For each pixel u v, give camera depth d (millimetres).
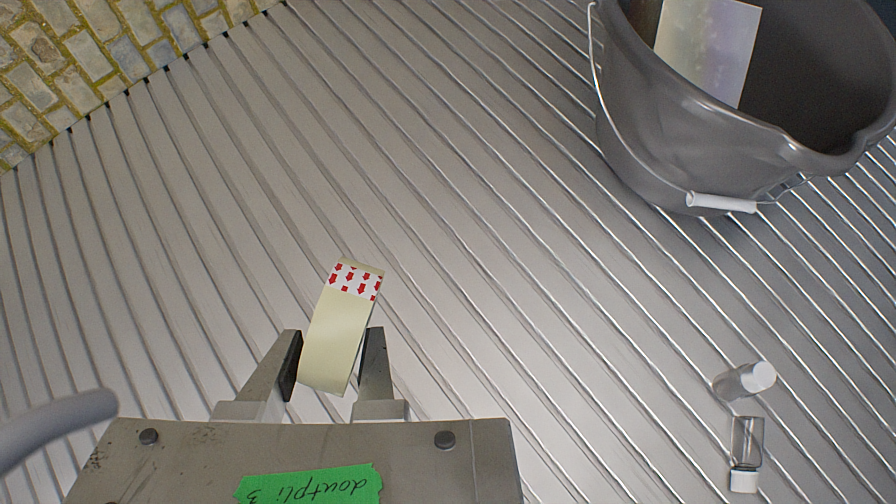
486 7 760
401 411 154
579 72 698
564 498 460
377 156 636
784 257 570
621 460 475
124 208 607
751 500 449
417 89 684
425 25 756
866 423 475
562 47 720
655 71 384
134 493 114
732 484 445
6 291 554
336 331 171
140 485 117
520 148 654
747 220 593
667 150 473
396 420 151
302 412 499
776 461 465
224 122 680
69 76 616
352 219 596
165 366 517
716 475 463
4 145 609
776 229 587
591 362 520
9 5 486
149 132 662
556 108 668
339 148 643
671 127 441
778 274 560
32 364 512
